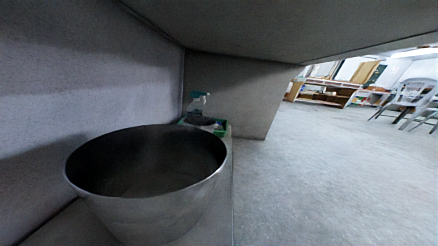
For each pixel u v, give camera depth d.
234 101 0.812
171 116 0.758
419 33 0.241
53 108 0.225
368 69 3.111
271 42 0.400
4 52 0.165
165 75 0.583
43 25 0.193
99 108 0.308
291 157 0.759
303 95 3.885
